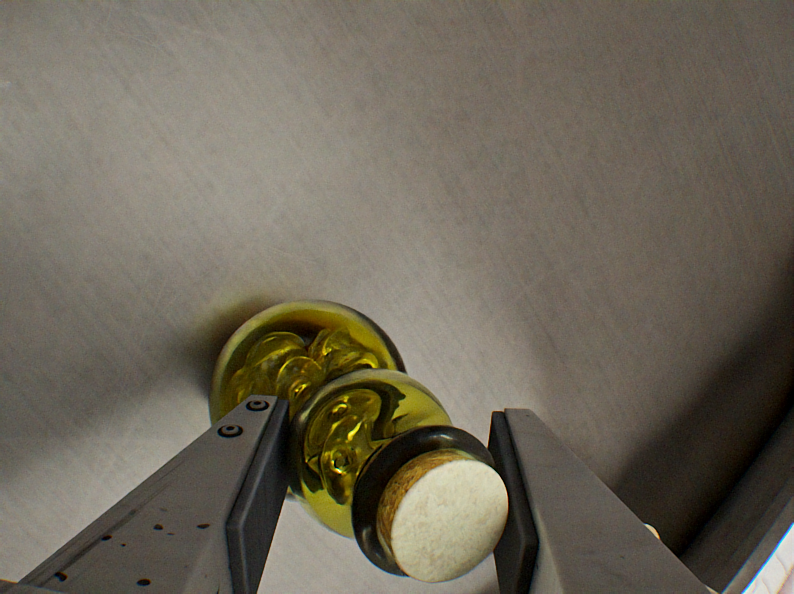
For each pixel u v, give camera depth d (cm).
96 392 11.9
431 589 16.2
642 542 6.4
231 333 13.0
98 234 11.6
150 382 12.4
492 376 16.1
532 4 15.3
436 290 15.1
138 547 5.9
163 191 12.1
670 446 19.9
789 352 22.8
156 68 11.6
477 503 7.3
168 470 7.5
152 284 12.2
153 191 12.0
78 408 11.8
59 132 11.0
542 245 16.3
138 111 11.6
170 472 7.4
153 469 12.6
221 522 6.7
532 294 16.4
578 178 16.6
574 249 16.8
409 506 6.9
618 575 5.9
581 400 17.7
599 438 18.2
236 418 9.0
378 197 14.1
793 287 22.3
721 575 18.0
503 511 7.5
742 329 20.9
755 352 21.5
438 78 14.4
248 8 12.3
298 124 13.1
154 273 12.2
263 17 12.4
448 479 7.1
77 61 10.9
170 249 12.3
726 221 19.8
